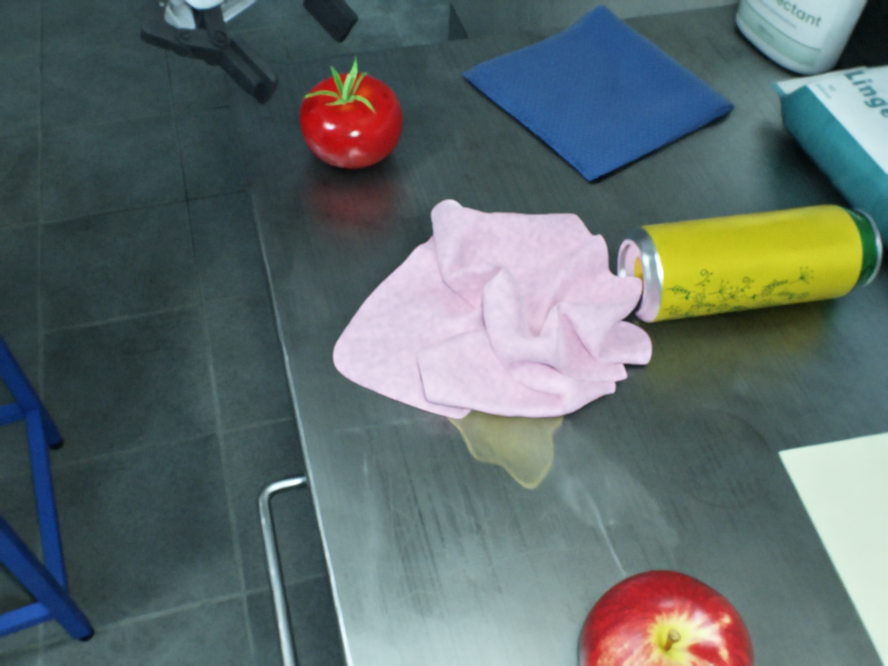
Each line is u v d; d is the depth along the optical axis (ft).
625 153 2.172
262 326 5.436
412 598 1.471
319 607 4.363
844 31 2.309
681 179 2.145
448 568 1.506
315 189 2.072
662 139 2.208
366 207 2.042
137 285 5.600
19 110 6.612
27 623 3.854
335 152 2.010
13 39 7.156
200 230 5.920
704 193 2.117
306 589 4.417
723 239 1.738
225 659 4.190
